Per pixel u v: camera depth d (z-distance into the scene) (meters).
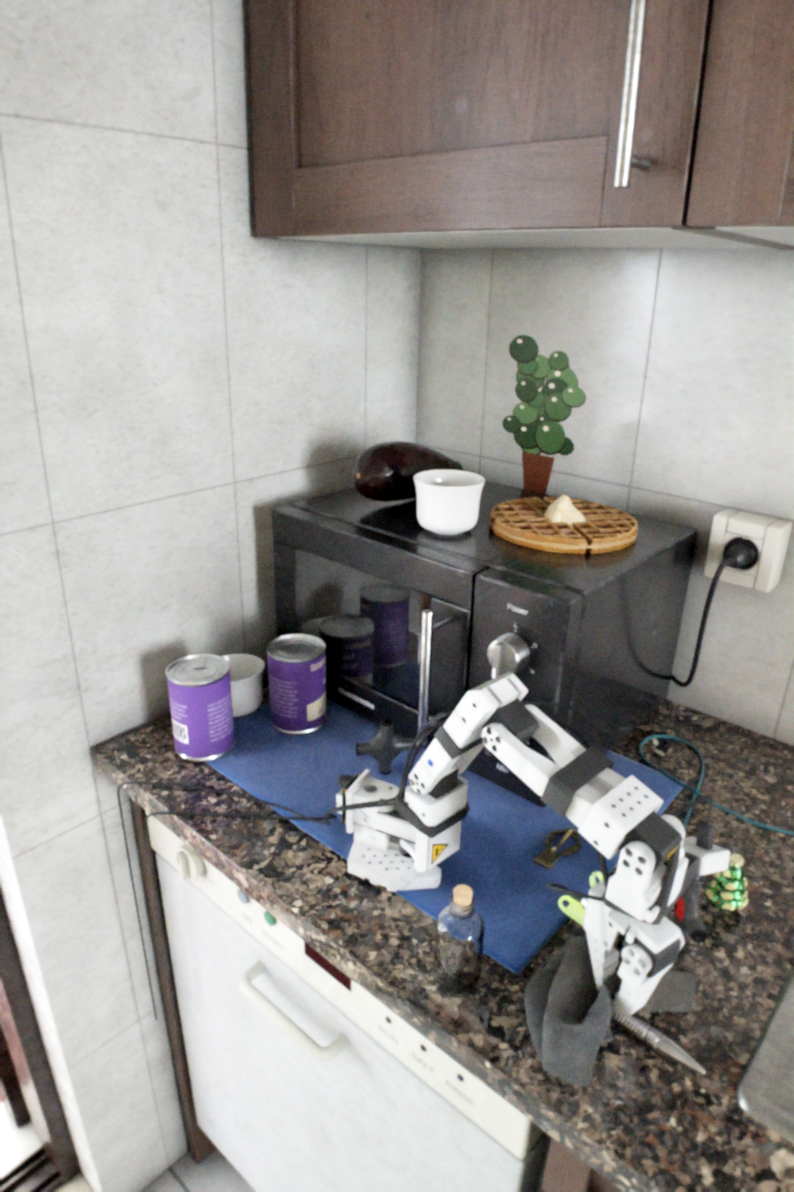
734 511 0.917
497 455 1.148
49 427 0.791
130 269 0.809
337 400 1.093
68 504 0.831
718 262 0.862
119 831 1.009
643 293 0.931
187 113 0.805
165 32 0.760
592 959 0.588
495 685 0.595
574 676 0.772
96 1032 1.074
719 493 0.937
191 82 0.797
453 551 0.837
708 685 1.018
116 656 0.932
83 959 1.020
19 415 0.764
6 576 0.800
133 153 0.774
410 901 0.706
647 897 0.510
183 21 0.771
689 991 0.593
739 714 0.999
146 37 0.748
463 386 1.154
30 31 0.668
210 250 0.874
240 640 1.080
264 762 0.906
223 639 1.056
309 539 0.946
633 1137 0.505
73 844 0.958
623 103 0.535
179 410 0.904
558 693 0.754
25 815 0.894
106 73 0.730
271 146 0.837
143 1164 1.233
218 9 0.795
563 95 0.612
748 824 0.816
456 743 0.615
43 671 0.863
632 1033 0.574
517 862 0.757
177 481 0.929
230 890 0.870
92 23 0.705
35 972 0.994
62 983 1.003
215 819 0.812
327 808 0.829
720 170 0.544
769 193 0.526
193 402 0.915
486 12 0.635
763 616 0.942
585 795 0.534
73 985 1.019
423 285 1.151
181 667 0.904
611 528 0.869
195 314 0.883
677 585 0.932
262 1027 0.935
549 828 0.806
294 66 0.789
